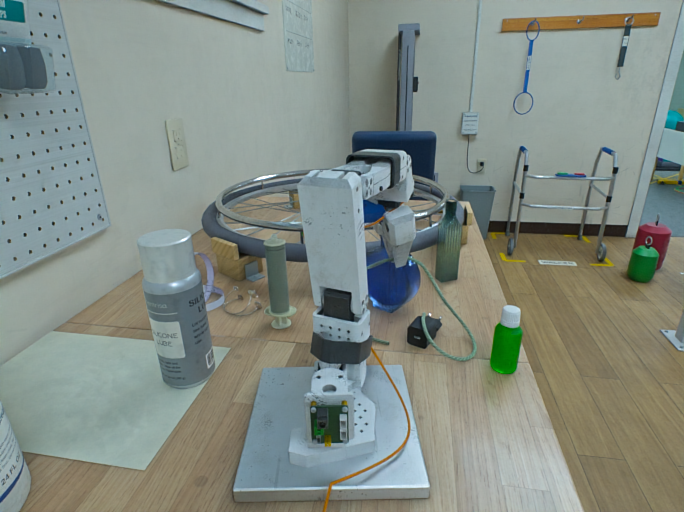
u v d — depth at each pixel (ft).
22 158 1.941
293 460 1.313
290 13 5.881
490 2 9.778
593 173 10.328
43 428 1.550
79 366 1.890
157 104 3.036
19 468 1.256
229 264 2.679
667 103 9.853
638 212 10.862
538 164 10.908
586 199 10.657
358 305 1.363
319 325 1.438
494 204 11.490
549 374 6.118
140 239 1.556
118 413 1.613
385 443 1.387
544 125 10.541
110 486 1.323
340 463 1.318
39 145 2.026
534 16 9.726
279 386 1.658
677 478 4.494
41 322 2.167
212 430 1.530
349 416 1.248
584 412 5.412
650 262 8.501
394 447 1.371
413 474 1.275
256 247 2.549
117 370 1.857
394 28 10.334
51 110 2.087
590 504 4.249
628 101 10.021
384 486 1.242
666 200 14.281
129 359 1.930
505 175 11.156
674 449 4.842
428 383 1.739
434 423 1.536
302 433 1.370
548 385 5.902
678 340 6.768
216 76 3.887
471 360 1.873
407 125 9.914
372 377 1.696
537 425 1.515
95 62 2.438
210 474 1.357
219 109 3.978
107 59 2.530
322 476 1.276
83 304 2.441
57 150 2.129
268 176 3.877
